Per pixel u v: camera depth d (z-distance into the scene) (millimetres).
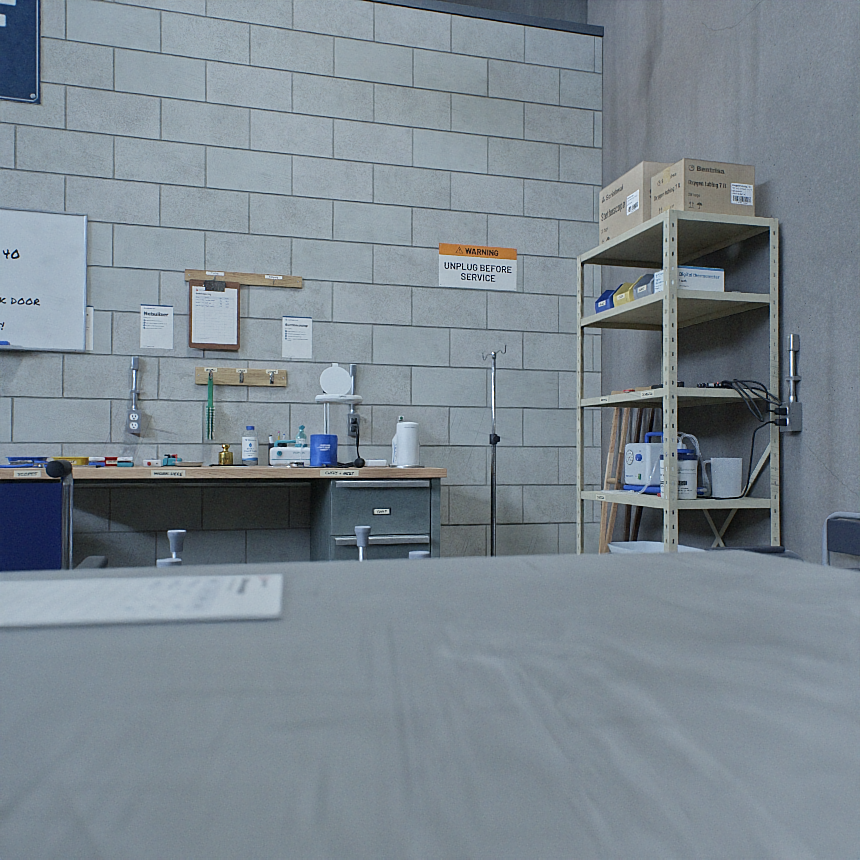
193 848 125
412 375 4194
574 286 4447
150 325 3861
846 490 2797
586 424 4447
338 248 4108
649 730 179
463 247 4280
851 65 2812
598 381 4472
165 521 3859
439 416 4227
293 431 4026
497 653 247
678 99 3806
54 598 330
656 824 134
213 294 3914
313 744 169
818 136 2950
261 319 4002
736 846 127
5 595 337
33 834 130
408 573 410
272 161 4031
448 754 164
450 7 4284
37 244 3733
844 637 274
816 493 2930
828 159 2901
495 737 174
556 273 4420
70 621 285
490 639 265
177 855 123
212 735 175
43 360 3737
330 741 171
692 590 365
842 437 2817
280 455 3622
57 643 259
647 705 197
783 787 150
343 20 4142
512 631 278
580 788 148
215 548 3916
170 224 3897
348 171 4130
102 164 3824
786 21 3124
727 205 3074
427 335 4220
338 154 4119
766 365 3191
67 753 165
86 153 3807
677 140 3807
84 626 284
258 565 438
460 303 4272
